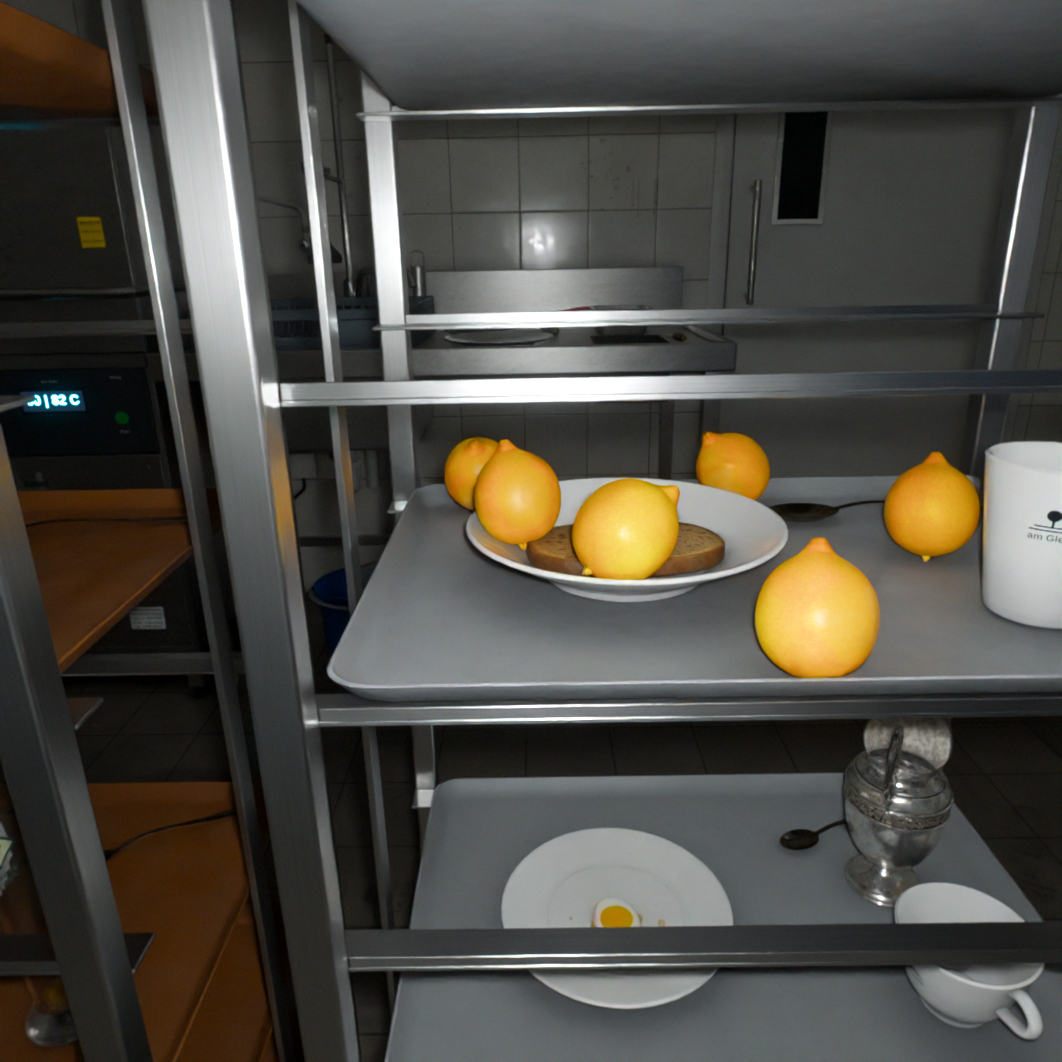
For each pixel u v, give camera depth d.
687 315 0.707
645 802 0.844
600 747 1.877
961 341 2.492
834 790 0.853
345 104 2.265
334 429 0.539
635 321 0.688
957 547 0.570
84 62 0.484
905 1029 0.596
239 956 0.868
